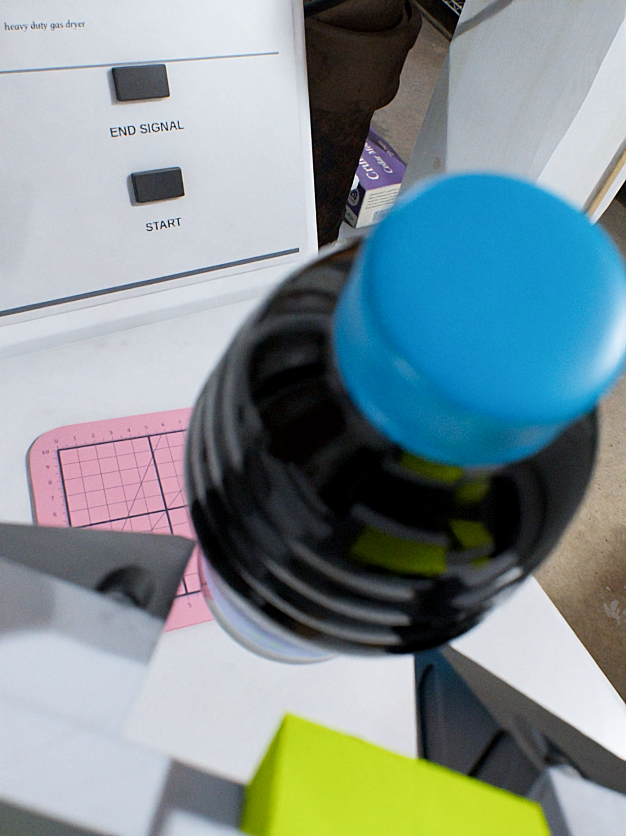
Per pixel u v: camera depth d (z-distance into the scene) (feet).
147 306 1.477
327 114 2.281
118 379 1.415
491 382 0.178
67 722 0.227
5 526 0.351
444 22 9.727
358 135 2.405
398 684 1.173
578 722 1.200
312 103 2.194
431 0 10.056
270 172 1.501
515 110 1.864
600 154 1.957
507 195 0.198
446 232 0.190
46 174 1.275
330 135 2.347
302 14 1.418
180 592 1.177
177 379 1.445
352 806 0.202
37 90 1.217
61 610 0.275
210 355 1.501
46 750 0.215
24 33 1.176
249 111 1.426
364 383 0.201
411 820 0.206
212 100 1.379
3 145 1.222
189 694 1.095
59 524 1.202
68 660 0.254
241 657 1.145
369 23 2.069
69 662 0.254
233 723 1.084
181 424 1.372
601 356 0.185
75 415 1.345
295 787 0.199
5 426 1.300
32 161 1.255
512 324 0.184
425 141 2.197
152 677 1.098
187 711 1.080
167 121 1.349
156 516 1.248
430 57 9.042
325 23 2.031
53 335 1.400
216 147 1.419
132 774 0.220
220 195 1.462
